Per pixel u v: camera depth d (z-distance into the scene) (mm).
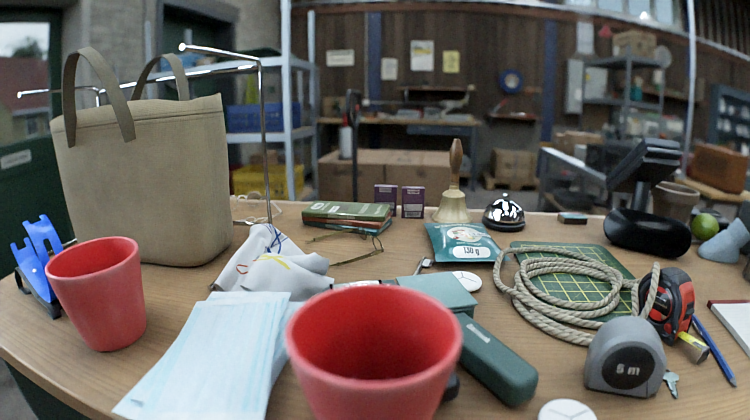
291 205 792
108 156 437
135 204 457
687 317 286
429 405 189
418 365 254
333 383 169
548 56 4532
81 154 441
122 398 240
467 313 342
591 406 240
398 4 4627
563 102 4703
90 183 453
